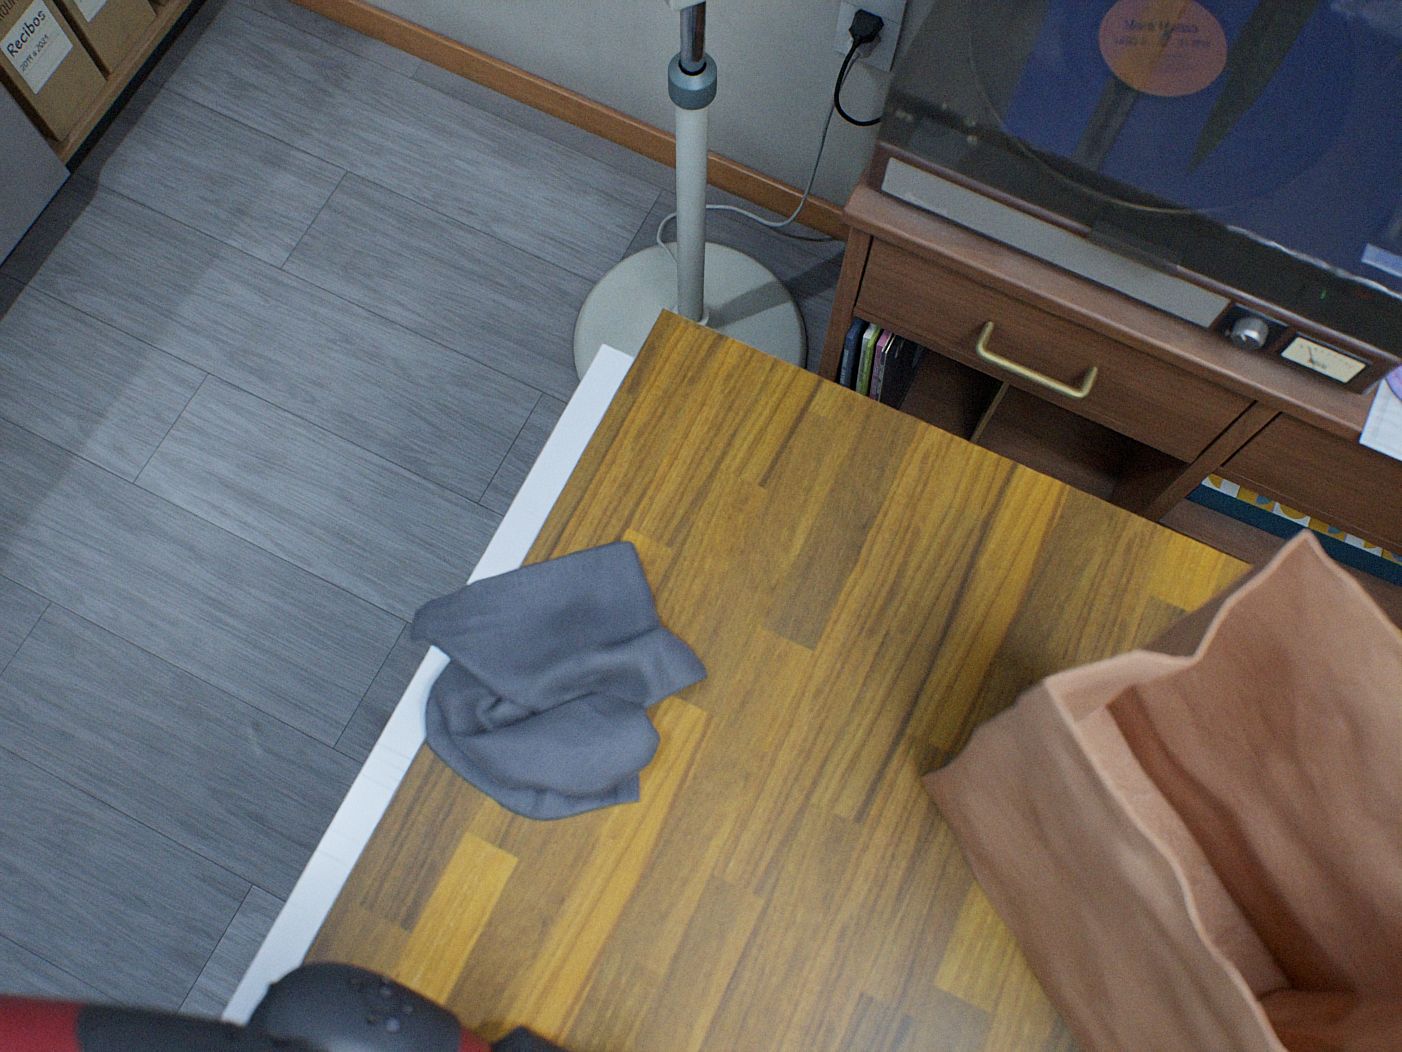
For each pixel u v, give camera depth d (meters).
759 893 0.906
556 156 1.948
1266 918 0.863
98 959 1.570
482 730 0.928
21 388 1.815
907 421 1.024
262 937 1.579
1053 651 0.964
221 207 1.914
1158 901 0.599
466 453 1.789
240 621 1.708
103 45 1.832
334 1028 0.663
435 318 1.857
